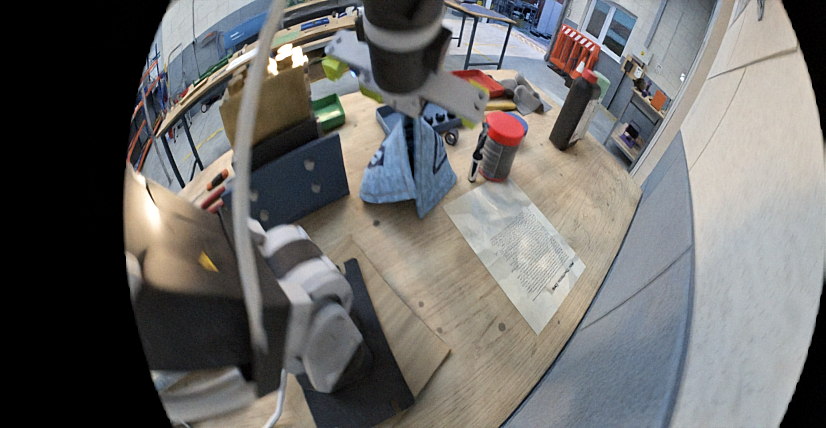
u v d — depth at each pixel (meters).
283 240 0.109
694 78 0.970
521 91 0.699
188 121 0.990
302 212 0.292
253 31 1.370
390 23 0.099
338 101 0.459
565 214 0.455
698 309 0.087
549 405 0.184
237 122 0.154
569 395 0.169
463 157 0.469
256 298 0.055
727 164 0.128
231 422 0.080
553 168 0.537
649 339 0.125
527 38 6.146
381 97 0.174
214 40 0.966
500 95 0.680
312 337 0.097
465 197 0.408
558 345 0.295
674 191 0.297
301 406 0.154
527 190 0.464
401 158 0.258
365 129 0.446
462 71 0.686
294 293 0.084
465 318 0.289
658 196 0.398
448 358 0.254
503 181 0.458
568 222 0.444
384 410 0.185
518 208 0.427
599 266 0.400
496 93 0.661
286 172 0.234
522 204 0.436
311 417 0.152
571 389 0.176
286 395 0.151
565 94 3.697
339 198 0.334
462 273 0.326
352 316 0.199
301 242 0.120
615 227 0.482
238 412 0.098
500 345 0.279
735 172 0.105
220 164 0.272
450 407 0.220
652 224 0.324
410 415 0.202
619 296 0.257
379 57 0.126
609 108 4.134
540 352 0.284
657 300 0.153
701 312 0.082
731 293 0.060
